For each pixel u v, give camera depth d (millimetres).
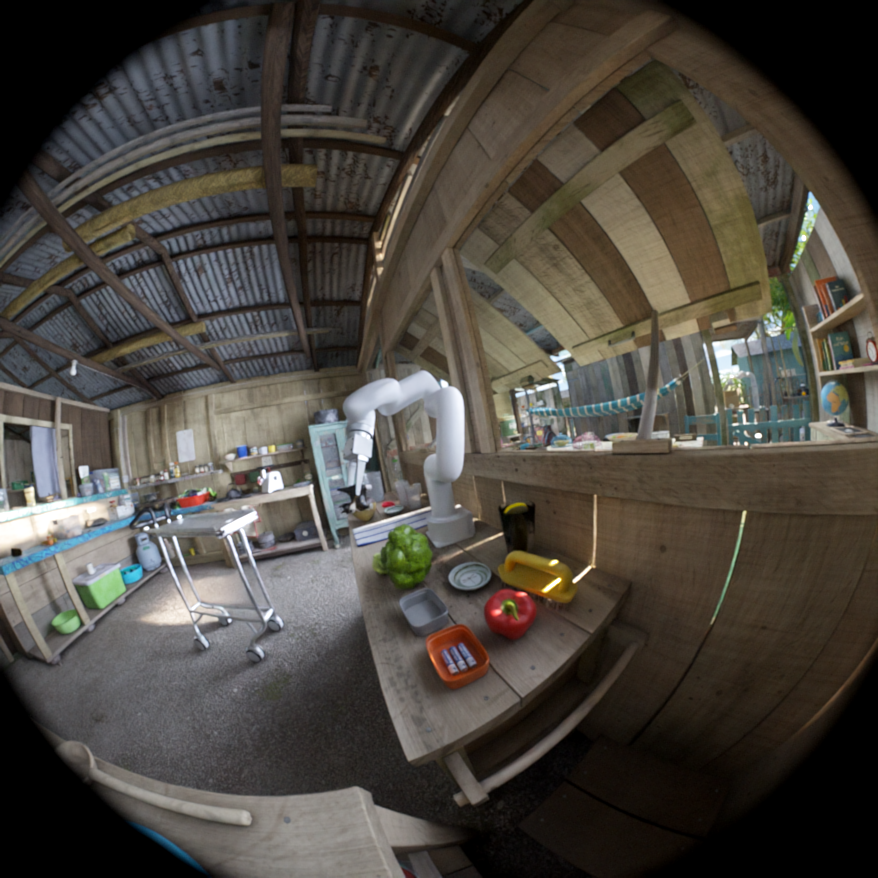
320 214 1070
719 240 184
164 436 1758
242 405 2290
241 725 310
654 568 260
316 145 477
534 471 478
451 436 563
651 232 305
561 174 296
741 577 119
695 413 2197
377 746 385
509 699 165
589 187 287
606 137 155
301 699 561
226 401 2224
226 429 2219
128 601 698
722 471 155
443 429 563
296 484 2320
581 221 391
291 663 776
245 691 505
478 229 547
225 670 585
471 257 660
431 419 2744
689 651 156
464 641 277
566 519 446
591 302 618
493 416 641
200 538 1898
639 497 270
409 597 383
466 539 643
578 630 241
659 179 173
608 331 686
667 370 2486
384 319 1518
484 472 660
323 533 2480
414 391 637
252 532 1864
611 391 3474
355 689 669
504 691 178
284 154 490
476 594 393
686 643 168
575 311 687
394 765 306
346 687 676
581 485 370
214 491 2084
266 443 2454
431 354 1389
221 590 1366
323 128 402
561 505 456
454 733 130
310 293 1786
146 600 845
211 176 315
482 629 299
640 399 2017
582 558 408
